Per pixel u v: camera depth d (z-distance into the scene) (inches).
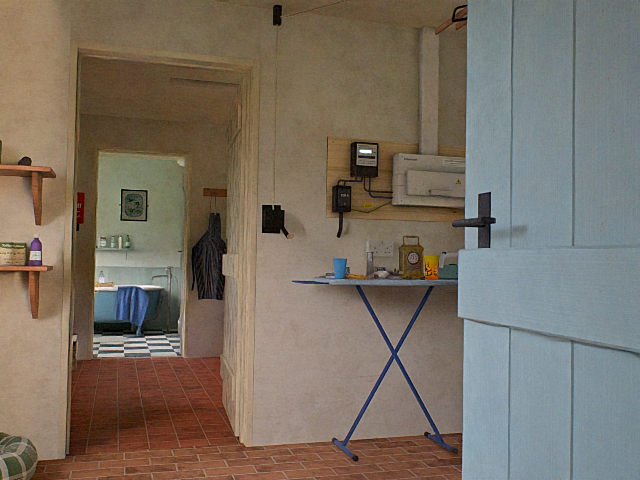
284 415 136.71
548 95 41.41
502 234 46.28
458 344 148.91
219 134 258.69
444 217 148.18
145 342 295.17
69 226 125.27
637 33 34.00
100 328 341.95
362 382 141.93
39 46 124.69
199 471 118.16
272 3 135.44
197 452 129.69
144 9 130.54
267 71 137.56
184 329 252.74
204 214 256.16
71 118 125.88
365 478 116.01
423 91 145.94
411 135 146.84
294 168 138.72
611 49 35.88
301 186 139.07
